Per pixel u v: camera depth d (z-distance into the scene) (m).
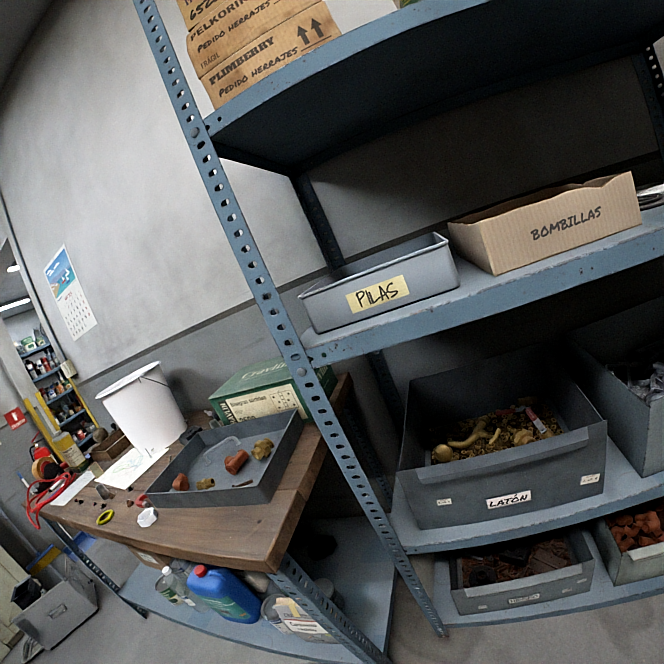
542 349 0.744
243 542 0.430
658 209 0.337
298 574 0.469
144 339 1.153
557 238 0.354
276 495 0.525
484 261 0.420
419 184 0.733
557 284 0.338
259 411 0.785
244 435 0.799
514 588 0.564
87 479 0.907
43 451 1.813
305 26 0.343
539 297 0.350
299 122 0.529
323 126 0.592
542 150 0.616
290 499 0.501
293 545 1.123
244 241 0.423
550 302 0.738
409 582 0.614
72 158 0.962
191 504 0.561
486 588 0.600
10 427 1.724
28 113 0.944
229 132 0.455
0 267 1.471
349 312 0.469
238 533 0.455
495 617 0.632
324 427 0.498
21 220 1.169
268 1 0.336
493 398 0.834
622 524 0.624
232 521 0.490
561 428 0.652
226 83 0.399
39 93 0.895
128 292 1.096
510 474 0.482
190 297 1.022
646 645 0.418
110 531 0.556
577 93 0.534
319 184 0.795
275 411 0.769
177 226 0.944
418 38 0.344
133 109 0.833
